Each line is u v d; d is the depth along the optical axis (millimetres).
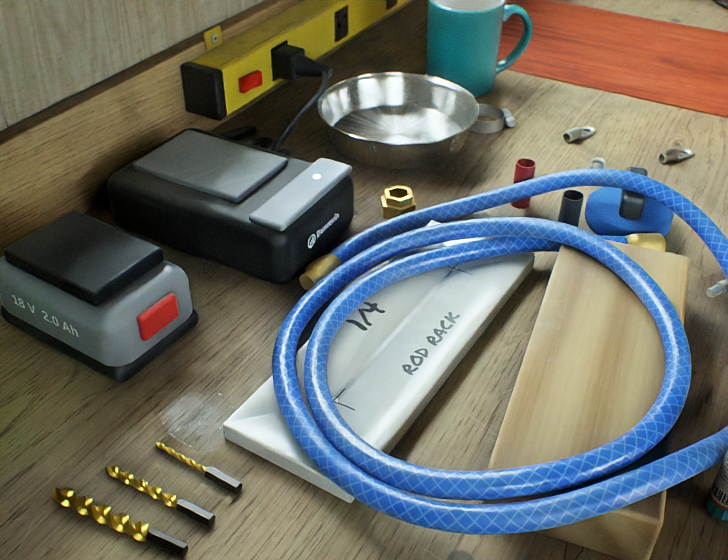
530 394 459
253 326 560
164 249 631
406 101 815
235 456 468
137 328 501
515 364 534
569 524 415
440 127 780
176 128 742
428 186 714
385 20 1045
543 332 502
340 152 761
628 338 499
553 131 804
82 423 486
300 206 580
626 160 759
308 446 443
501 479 398
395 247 599
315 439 444
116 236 531
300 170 633
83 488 448
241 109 824
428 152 707
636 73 920
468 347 539
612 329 506
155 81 698
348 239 619
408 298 568
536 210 686
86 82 655
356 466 434
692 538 429
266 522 432
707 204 699
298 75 778
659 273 554
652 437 418
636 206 630
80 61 643
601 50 974
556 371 475
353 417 477
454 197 700
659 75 917
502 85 890
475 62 832
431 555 418
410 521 407
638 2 1121
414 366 513
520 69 923
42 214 630
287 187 601
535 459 422
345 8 867
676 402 437
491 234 600
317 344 506
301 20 815
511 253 608
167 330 527
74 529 427
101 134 660
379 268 572
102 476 455
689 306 586
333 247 637
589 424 442
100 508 430
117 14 663
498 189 668
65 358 531
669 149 778
